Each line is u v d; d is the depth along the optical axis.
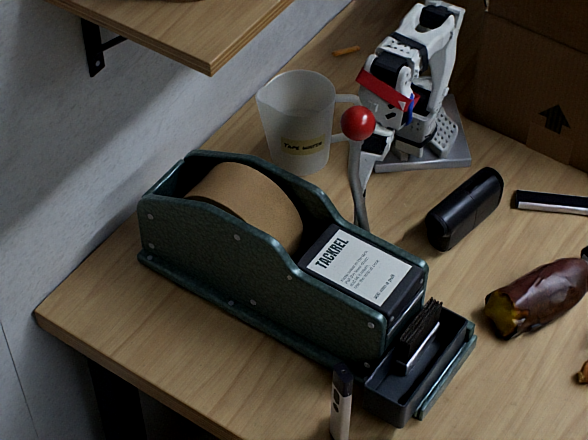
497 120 1.663
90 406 1.766
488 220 1.573
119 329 1.475
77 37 1.323
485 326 1.461
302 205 1.417
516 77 1.587
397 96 1.371
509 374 1.414
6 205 1.355
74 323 1.483
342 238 1.383
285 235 1.407
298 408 1.393
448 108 1.689
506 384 1.405
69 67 1.336
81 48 1.339
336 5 1.854
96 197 1.514
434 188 1.613
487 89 1.635
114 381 1.601
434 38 1.413
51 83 1.321
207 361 1.440
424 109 1.526
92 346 1.461
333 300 1.334
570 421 1.368
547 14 1.471
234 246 1.388
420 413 1.356
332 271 1.352
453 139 1.628
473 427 1.368
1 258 1.395
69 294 1.513
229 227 1.367
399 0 1.879
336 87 1.749
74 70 1.347
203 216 1.386
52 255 1.487
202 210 1.378
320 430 1.373
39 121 1.335
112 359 1.448
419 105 1.523
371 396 1.331
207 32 1.134
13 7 1.205
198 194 1.402
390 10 1.863
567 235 1.552
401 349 1.352
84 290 1.517
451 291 1.498
